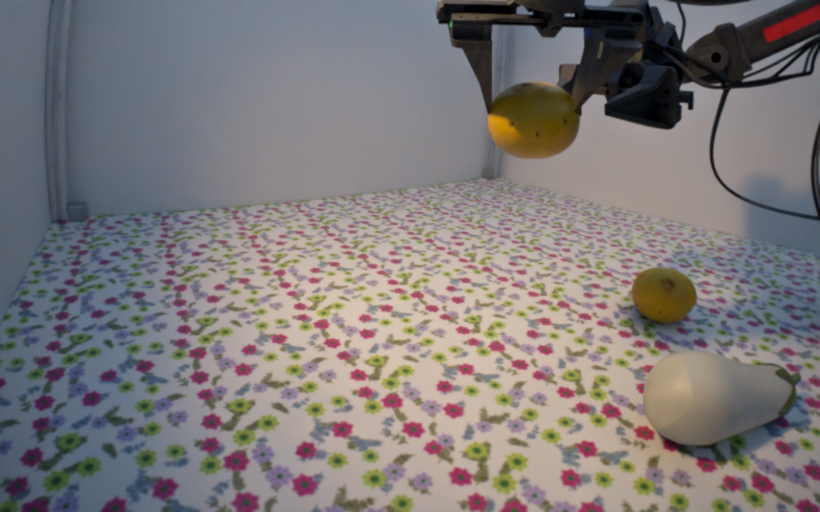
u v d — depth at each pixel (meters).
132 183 0.602
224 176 0.715
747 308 0.392
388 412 0.266
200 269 0.461
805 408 0.206
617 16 0.290
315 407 0.262
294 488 0.182
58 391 0.200
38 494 0.119
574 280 0.519
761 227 0.626
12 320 0.253
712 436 0.182
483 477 0.203
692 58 0.386
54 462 0.143
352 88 0.887
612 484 0.186
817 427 0.183
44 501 0.117
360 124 0.908
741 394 0.190
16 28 0.333
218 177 0.707
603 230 0.735
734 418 0.182
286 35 0.777
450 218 0.791
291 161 0.805
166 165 0.642
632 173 0.875
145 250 0.480
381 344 0.361
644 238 0.683
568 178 1.019
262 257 0.530
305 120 0.820
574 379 0.307
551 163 1.064
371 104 0.923
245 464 0.194
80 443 0.165
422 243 0.648
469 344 0.369
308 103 0.821
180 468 0.176
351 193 0.905
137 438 0.188
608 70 0.289
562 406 0.272
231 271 0.472
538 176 1.097
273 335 0.352
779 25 0.347
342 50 0.862
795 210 0.573
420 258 0.586
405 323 0.404
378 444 0.231
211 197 0.700
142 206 0.614
